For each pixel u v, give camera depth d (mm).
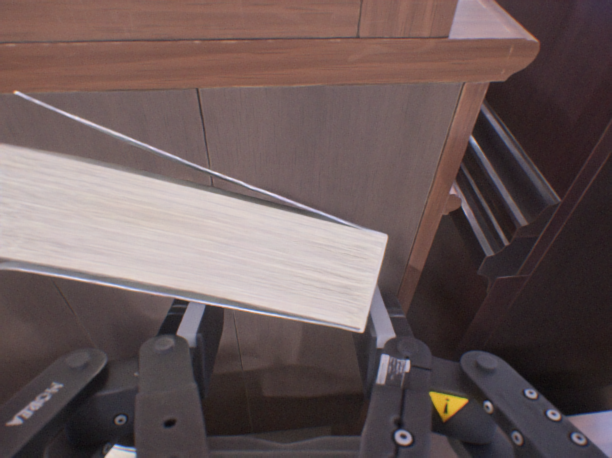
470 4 378
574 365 793
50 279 472
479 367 106
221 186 407
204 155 379
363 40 321
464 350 693
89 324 541
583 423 372
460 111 377
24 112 331
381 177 422
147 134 358
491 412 97
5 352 564
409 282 555
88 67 312
